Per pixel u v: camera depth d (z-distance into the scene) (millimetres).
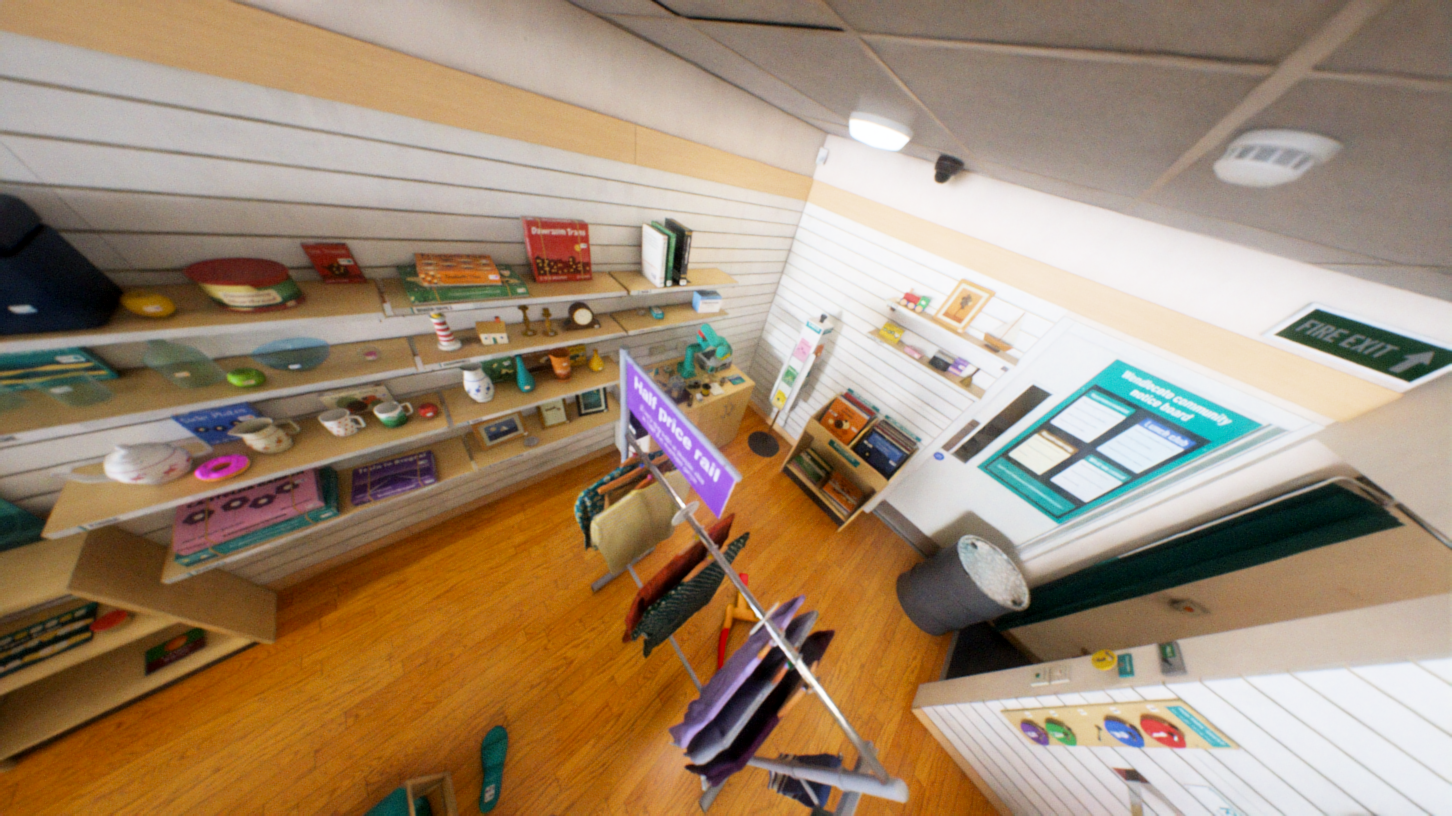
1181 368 1431
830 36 639
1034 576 2108
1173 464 1601
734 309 2711
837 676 1975
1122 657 1190
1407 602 772
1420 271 840
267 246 961
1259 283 1240
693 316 2156
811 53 768
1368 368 1122
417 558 1874
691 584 1036
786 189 2228
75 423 802
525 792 1364
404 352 1256
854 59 716
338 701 1416
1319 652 824
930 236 1942
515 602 1838
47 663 1040
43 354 814
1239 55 340
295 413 1241
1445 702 694
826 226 2405
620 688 1682
